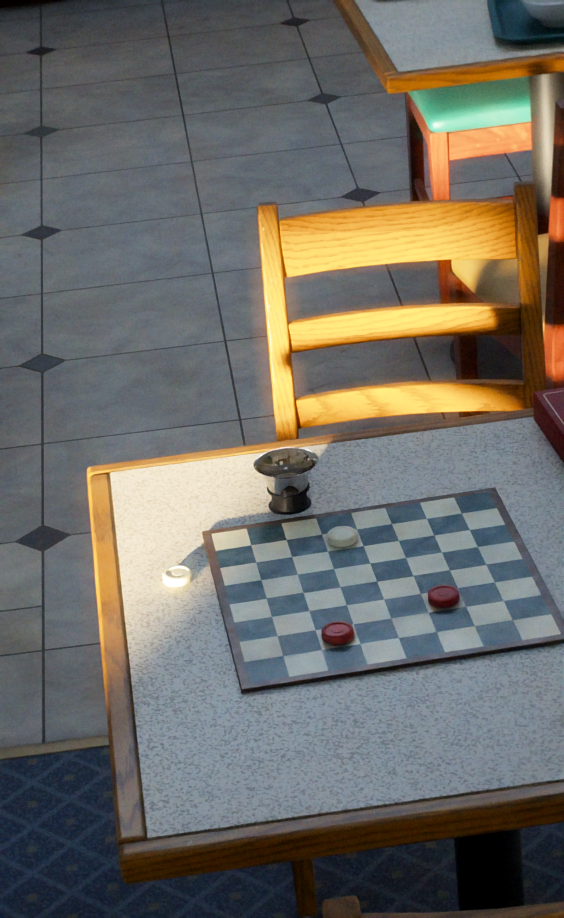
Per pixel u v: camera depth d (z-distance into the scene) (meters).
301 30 6.948
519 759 2.098
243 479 2.653
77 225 5.602
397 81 3.984
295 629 2.330
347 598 2.376
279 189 5.703
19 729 3.593
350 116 6.168
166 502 2.619
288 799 2.074
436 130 4.626
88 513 4.230
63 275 5.312
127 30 7.120
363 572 2.422
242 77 6.572
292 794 2.080
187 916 3.133
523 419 2.728
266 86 6.475
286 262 3.133
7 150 6.170
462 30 4.196
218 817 2.059
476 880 2.532
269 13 7.149
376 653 2.274
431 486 2.596
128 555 2.514
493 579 2.384
